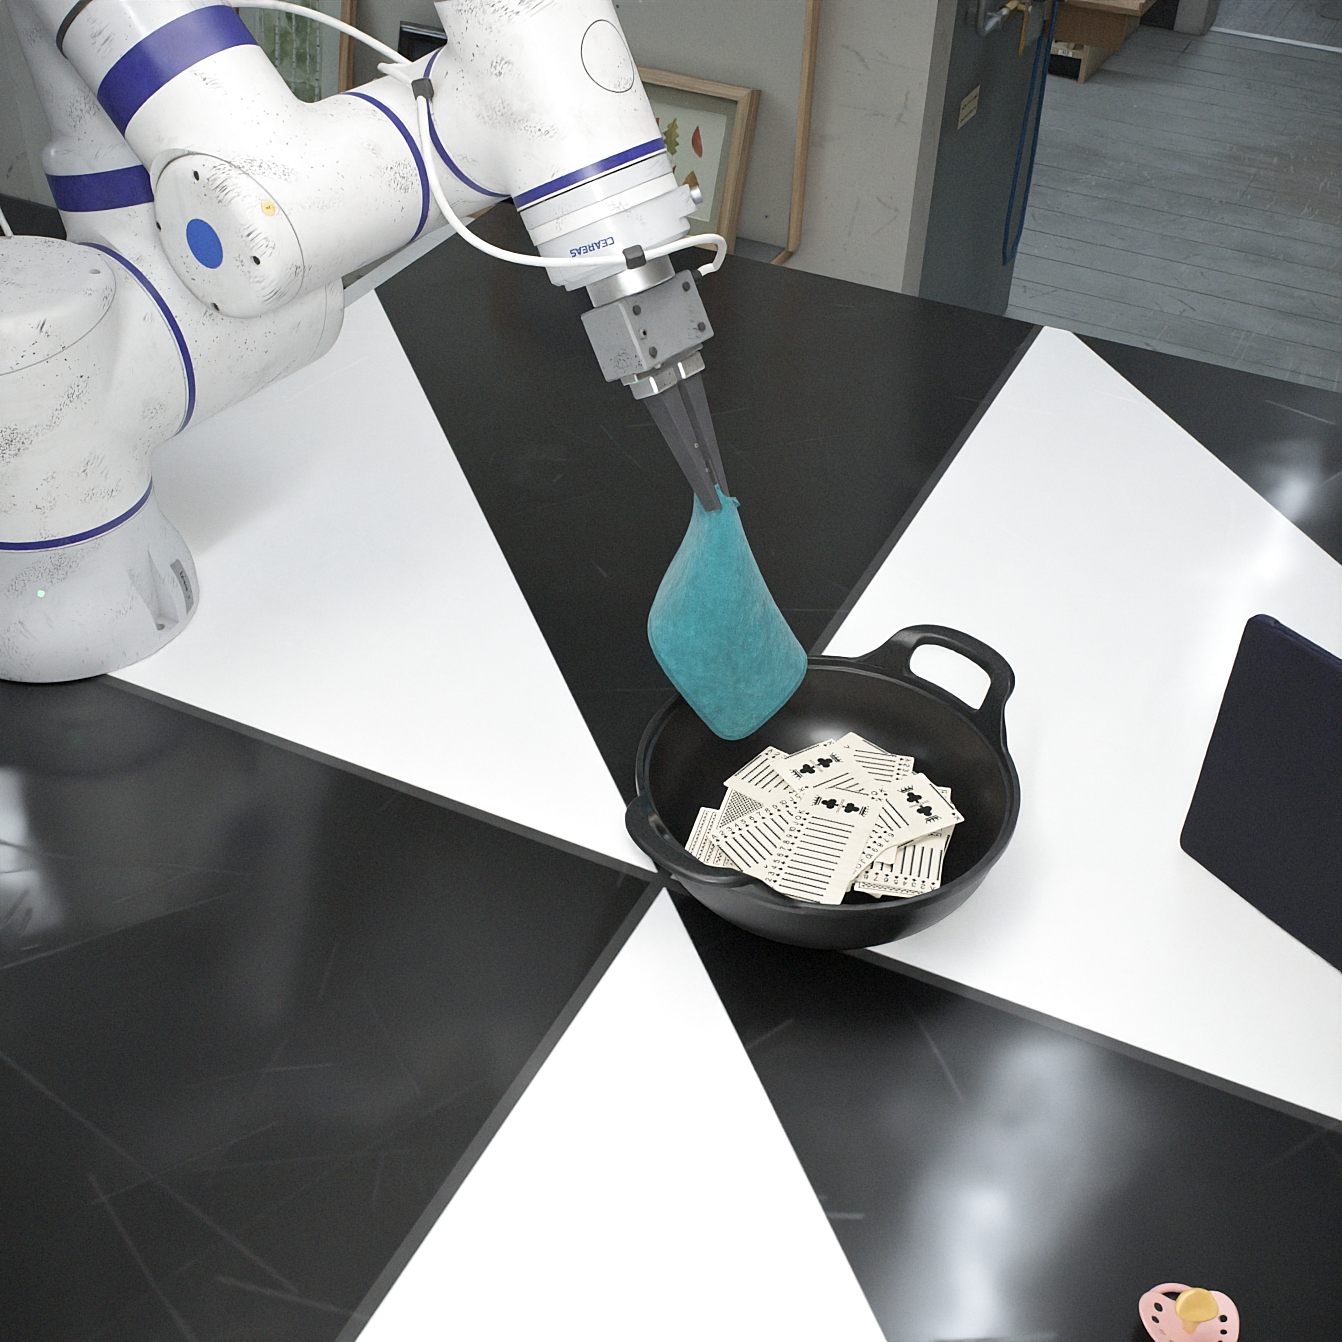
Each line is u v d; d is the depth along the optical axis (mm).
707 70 2757
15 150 3628
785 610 1375
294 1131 960
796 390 1669
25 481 1186
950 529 1479
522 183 1016
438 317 1770
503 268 1869
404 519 1464
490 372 1679
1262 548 1471
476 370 1681
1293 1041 1035
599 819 1172
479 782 1199
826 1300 887
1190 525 1496
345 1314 872
